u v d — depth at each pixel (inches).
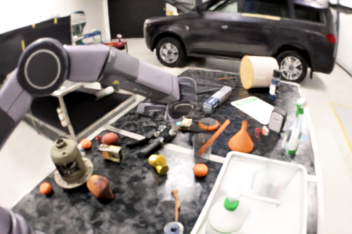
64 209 22.50
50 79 8.89
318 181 24.17
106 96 106.18
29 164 73.27
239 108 46.74
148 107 18.89
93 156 33.24
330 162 66.00
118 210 23.39
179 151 34.14
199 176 28.74
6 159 74.25
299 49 137.14
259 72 51.22
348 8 93.60
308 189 23.34
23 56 7.54
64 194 24.99
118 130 40.55
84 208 23.17
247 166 29.51
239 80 63.77
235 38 147.61
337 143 76.06
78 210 22.72
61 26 179.14
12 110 8.31
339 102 116.21
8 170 67.43
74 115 88.48
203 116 44.18
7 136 8.55
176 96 14.76
